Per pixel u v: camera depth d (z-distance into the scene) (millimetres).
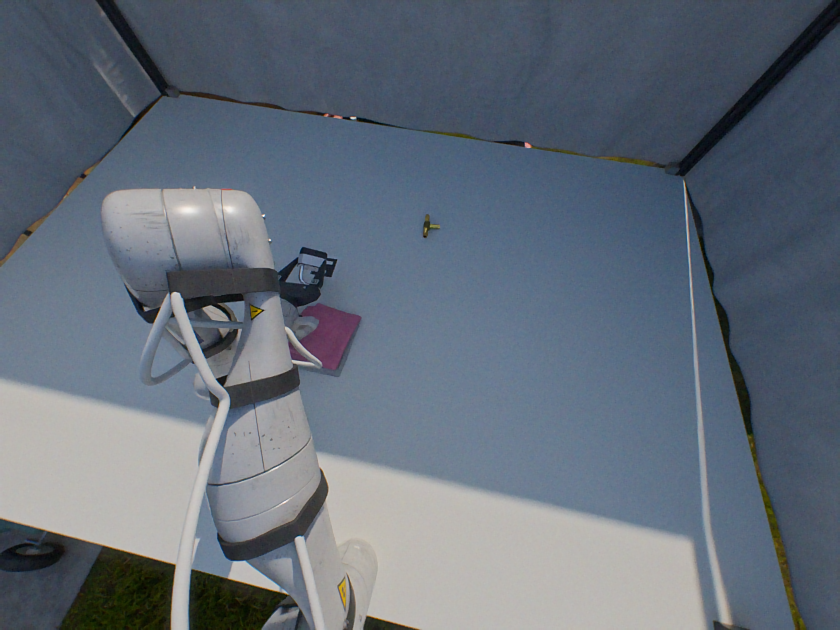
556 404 685
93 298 774
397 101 1012
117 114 1017
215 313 345
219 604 1161
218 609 1155
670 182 997
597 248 875
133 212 209
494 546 571
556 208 938
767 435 640
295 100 1083
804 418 586
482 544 572
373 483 611
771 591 551
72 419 651
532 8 746
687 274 843
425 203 935
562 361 728
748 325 727
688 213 940
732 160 848
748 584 555
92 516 578
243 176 968
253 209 257
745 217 780
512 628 523
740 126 835
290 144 1038
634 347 747
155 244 213
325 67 969
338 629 268
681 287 824
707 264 1881
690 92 847
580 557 567
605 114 925
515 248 869
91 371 695
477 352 733
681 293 816
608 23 748
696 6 690
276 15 872
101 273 806
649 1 705
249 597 1172
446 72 911
